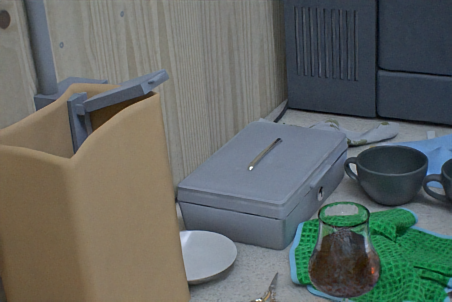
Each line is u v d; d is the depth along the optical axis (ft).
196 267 3.760
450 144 4.698
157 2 4.045
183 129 4.431
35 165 2.810
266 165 4.042
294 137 4.313
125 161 3.086
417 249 3.762
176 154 4.402
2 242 3.028
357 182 4.294
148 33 4.013
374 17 4.831
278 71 5.403
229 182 3.908
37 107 3.359
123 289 3.171
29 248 3.001
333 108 5.192
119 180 3.060
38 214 2.908
